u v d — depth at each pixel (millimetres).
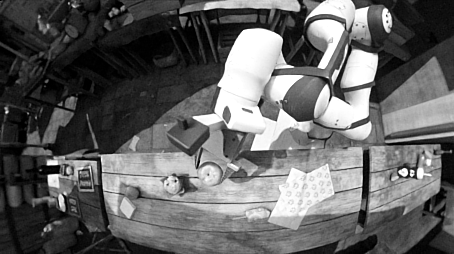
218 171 351
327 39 179
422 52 472
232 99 203
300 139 640
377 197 473
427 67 474
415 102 727
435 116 515
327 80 171
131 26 587
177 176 494
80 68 781
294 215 506
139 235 506
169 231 508
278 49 170
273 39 154
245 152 525
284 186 512
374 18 137
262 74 185
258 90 210
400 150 485
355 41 229
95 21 487
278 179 517
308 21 193
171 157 527
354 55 262
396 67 869
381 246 877
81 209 502
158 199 525
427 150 479
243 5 592
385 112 1204
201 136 153
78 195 508
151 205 515
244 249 500
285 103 213
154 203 515
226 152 276
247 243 502
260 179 518
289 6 573
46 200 451
